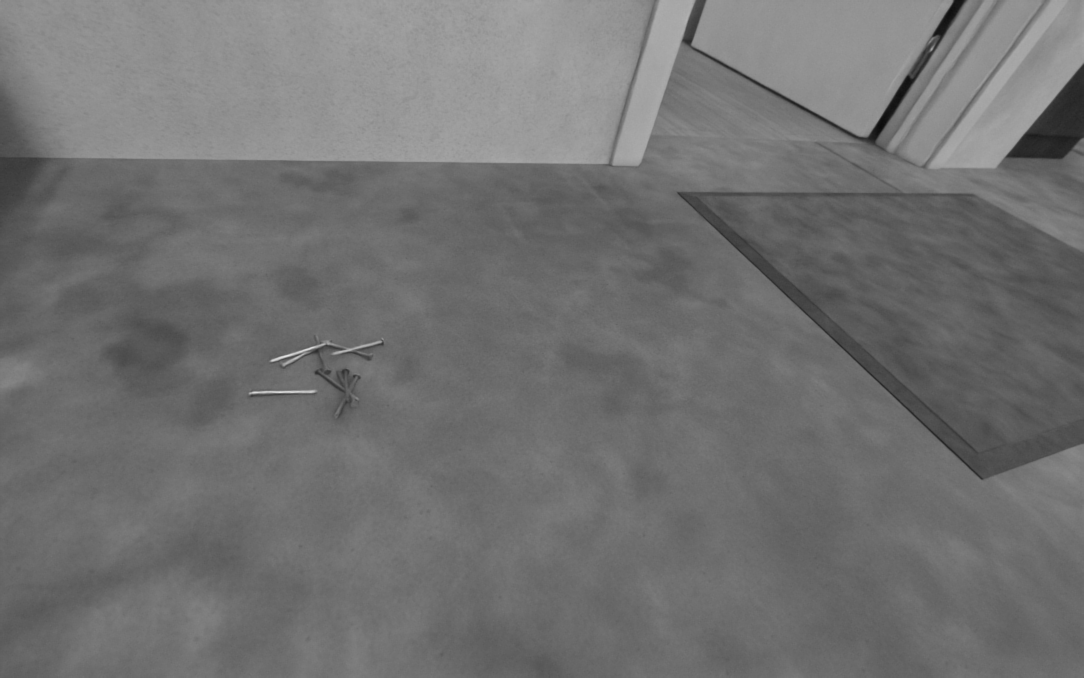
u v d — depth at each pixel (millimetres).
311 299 511
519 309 562
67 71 562
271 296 503
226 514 339
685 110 1295
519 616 326
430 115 746
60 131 596
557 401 470
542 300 582
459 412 439
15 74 548
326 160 734
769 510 424
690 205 858
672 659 324
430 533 356
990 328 721
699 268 705
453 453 408
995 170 1436
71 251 497
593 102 831
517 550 358
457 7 662
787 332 627
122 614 288
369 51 659
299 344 463
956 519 455
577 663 312
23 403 371
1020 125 1351
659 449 451
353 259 573
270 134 683
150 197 588
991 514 467
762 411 512
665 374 527
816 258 784
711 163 1034
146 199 583
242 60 615
